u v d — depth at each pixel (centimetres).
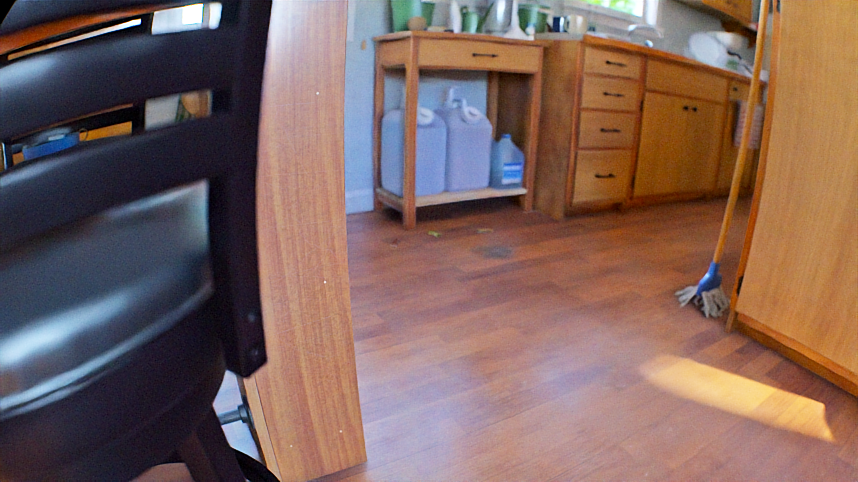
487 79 250.7
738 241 237.0
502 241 209.6
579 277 179.9
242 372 29.9
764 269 128.6
